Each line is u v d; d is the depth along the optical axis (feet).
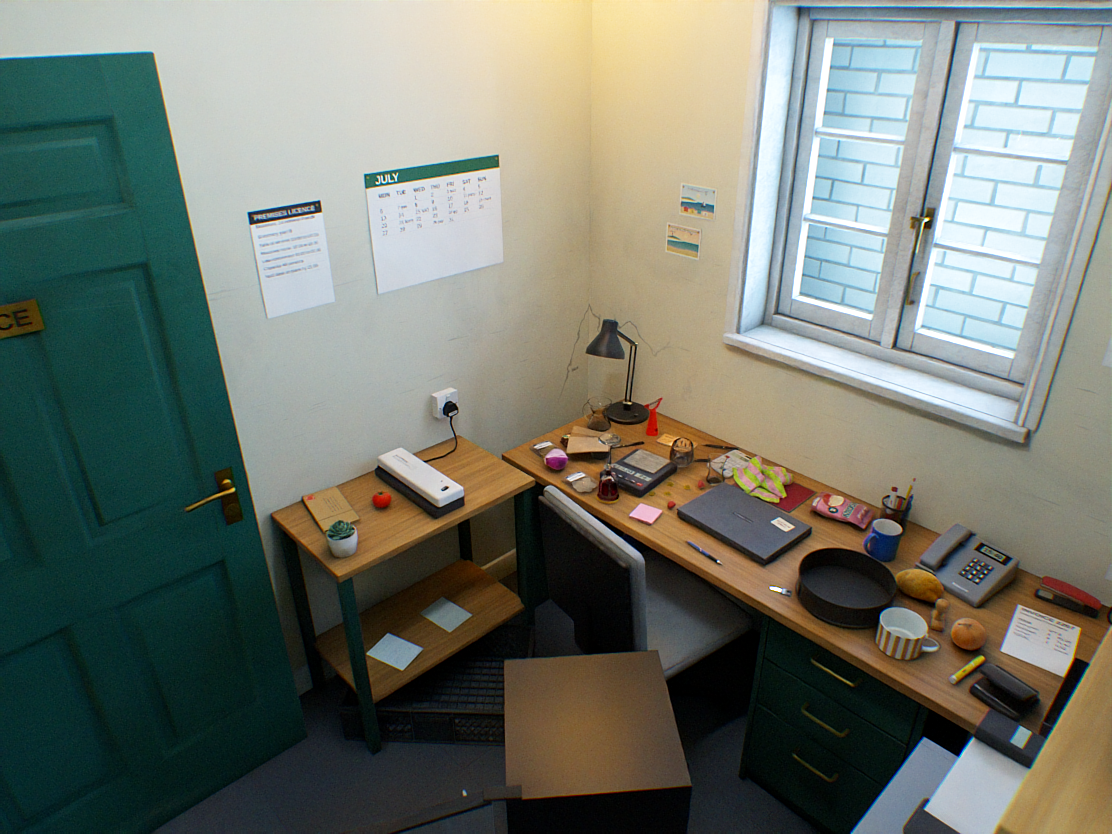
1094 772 1.580
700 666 9.184
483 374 9.187
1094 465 6.270
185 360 6.008
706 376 9.018
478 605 9.088
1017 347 6.918
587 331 10.233
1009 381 7.064
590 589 7.025
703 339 8.871
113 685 6.478
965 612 6.478
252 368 7.128
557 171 8.933
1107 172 5.531
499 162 8.313
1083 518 6.465
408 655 8.363
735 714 8.544
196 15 5.839
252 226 6.679
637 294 9.394
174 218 5.606
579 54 8.579
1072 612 6.466
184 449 6.282
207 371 6.161
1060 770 1.586
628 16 8.171
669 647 7.379
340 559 7.100
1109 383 6.000
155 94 5.250
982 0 5.782
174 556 6.486
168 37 5.759
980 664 5.928
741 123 7.618
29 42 5.183
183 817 7.403
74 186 5.114
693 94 7.908
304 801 7.575
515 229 8.784
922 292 7.392
